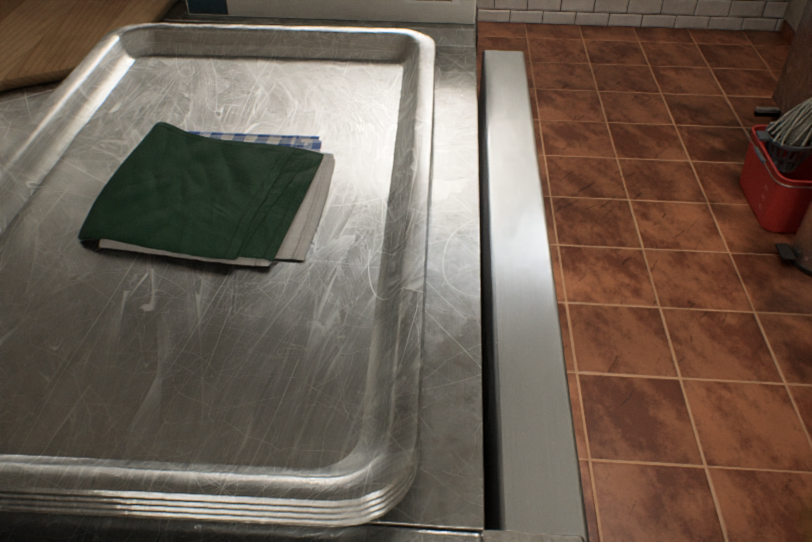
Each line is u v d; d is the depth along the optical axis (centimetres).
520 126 69.0
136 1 83.7
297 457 36.6
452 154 61.4
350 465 35.7
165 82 67.6
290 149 56.6
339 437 37.5
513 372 45.6
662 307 260.6
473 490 37.0
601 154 338.5
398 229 49.4
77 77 64.0
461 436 39.5
